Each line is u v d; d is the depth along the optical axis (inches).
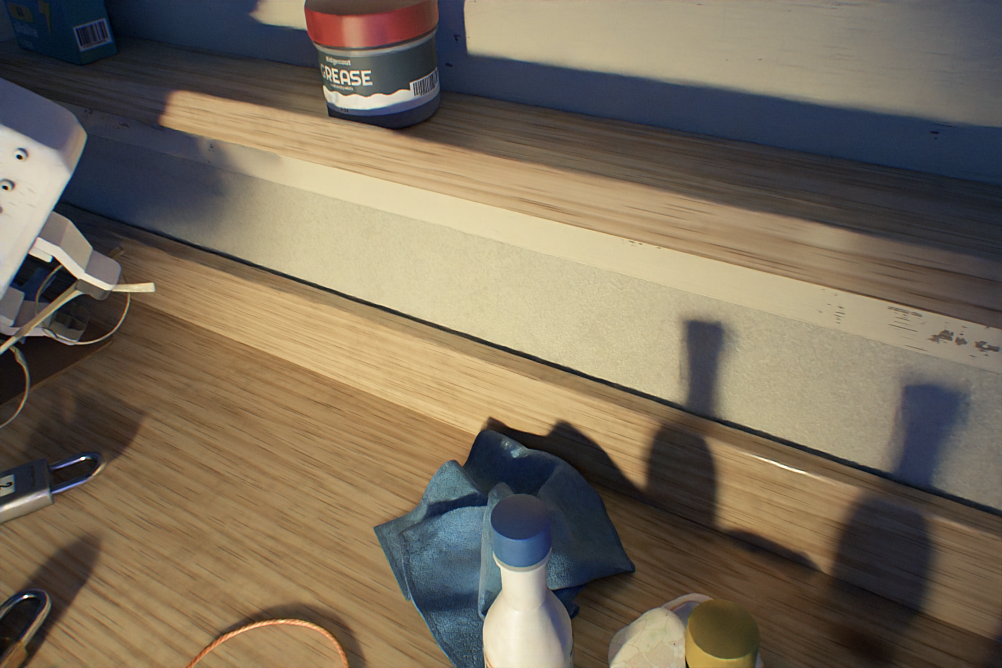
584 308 22.44
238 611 21.39
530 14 18.39
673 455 21.96
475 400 25.18
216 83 21.93
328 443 26.17
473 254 23.70
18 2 24.46
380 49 17.50
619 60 17.77
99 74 21.71
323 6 17.75
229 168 26.52
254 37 23.26
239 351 30.37
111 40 24.25
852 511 19.76
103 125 29.17
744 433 21.13
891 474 19.77
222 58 23.58
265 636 20.75
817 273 13.65
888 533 19.51
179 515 24.16
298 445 26.19
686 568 21.55
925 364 18.08
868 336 17.62
